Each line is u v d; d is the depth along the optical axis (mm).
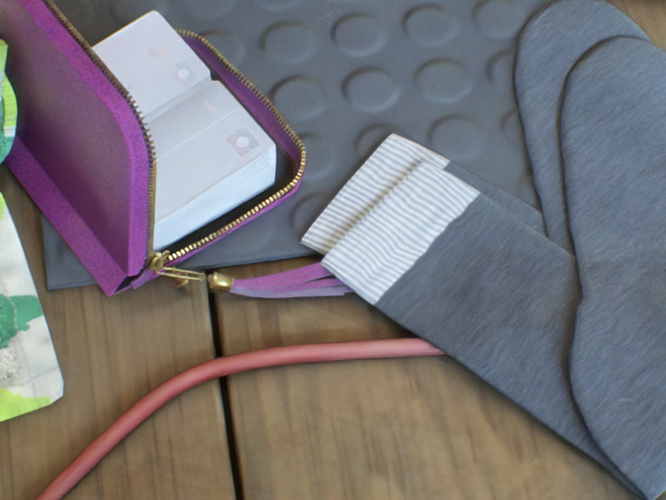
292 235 605
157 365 582
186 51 620
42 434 568
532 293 584
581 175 613
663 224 603
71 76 553
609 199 607
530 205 610
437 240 599
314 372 580
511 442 565
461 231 601
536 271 591
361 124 632
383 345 579
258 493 556
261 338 587
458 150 625
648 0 668
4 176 624
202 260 600
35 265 604
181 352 584
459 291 588
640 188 610
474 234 601
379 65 646
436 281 591
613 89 634
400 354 580
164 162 597
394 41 653
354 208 608
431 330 579
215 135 601
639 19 663
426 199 608
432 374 579
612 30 652
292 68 646
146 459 563
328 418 570
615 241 598
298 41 653
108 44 624
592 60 641
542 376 568
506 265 593
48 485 553
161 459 563
